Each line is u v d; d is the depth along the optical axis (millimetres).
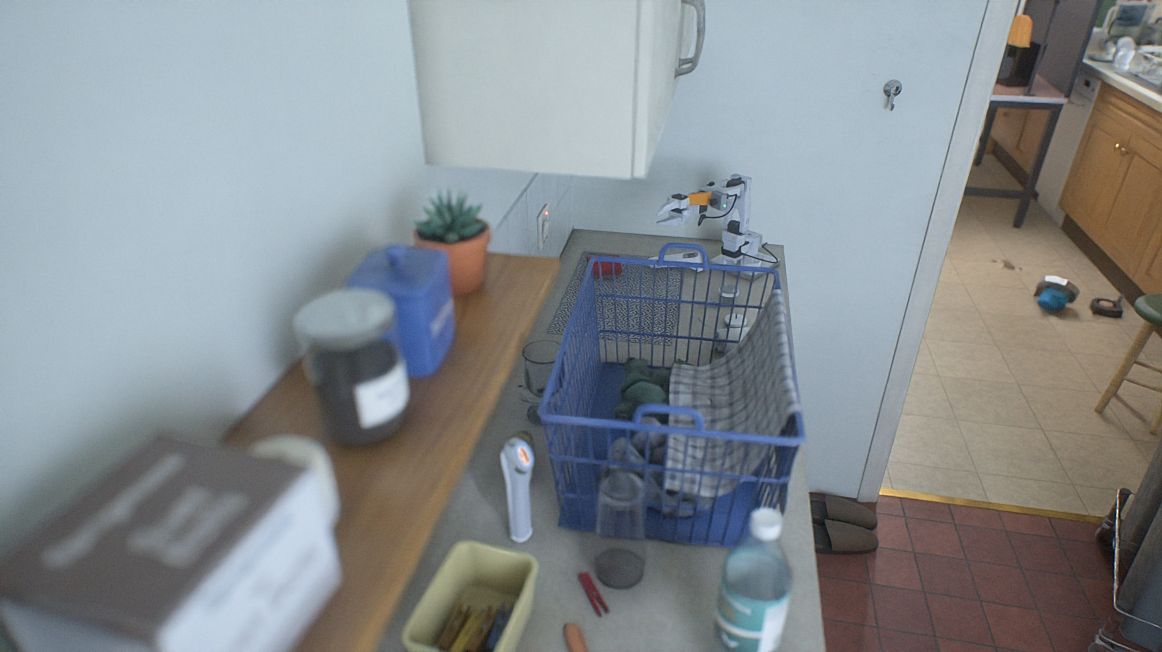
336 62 800
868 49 1811
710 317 1746
